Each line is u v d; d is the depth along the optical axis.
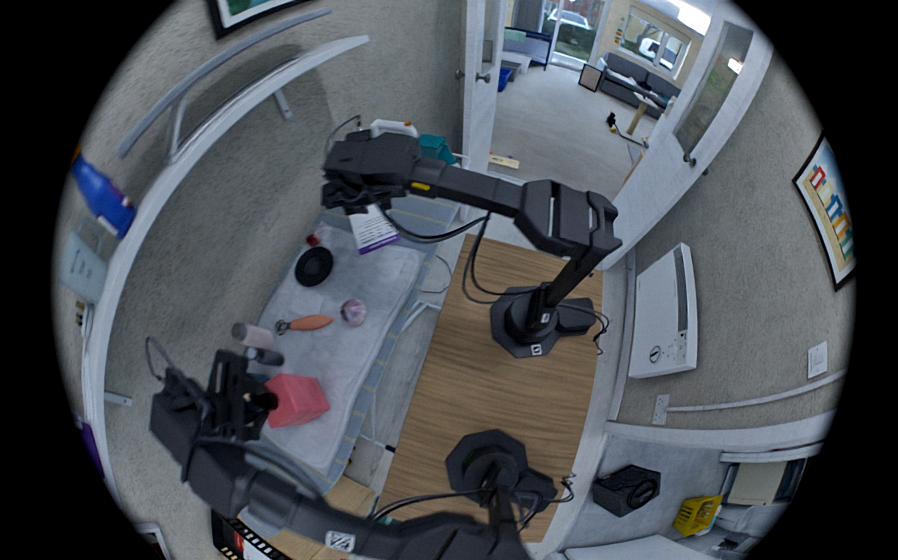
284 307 0.512
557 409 0.569
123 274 0.093
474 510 0.460
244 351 0.465
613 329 1.371
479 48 0.651
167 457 0.185
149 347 0.204
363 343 0.484
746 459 0.538
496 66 0.951
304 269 0.535
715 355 0.563
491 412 0.572
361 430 1.149
